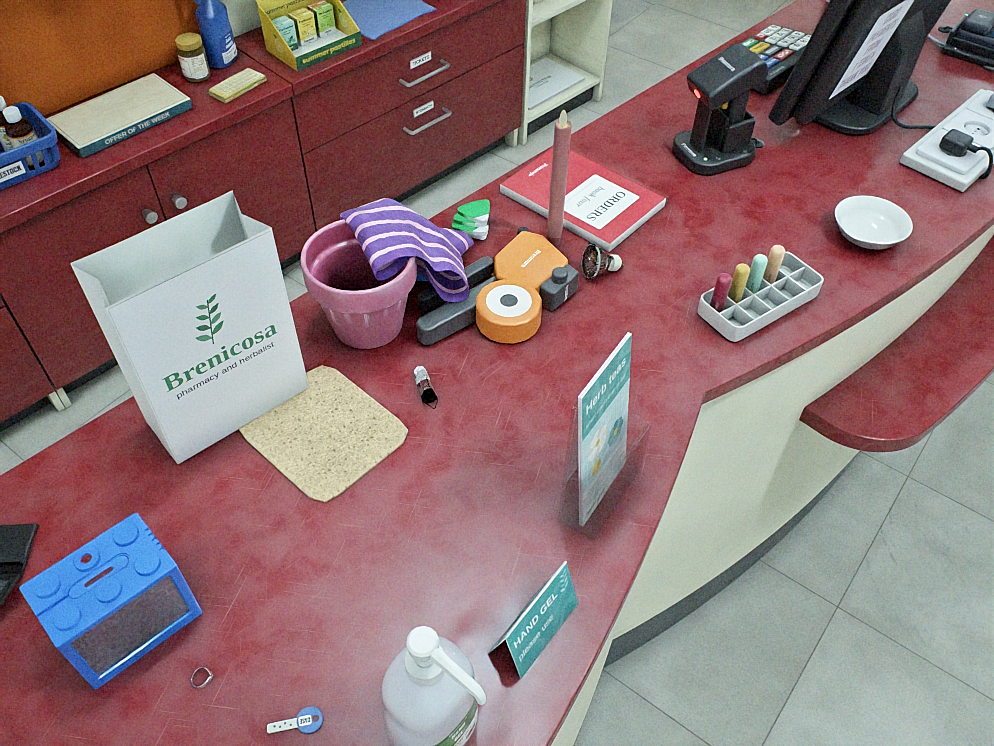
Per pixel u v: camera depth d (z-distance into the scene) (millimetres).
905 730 1791
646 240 1274
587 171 1356
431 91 2635
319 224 2608
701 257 1250
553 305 1166
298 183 2457
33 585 793
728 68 1285
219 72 2266
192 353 918
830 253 1258
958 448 2264
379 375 1100
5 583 899
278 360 1014
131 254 890
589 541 946
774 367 1140
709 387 1090
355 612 890
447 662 653
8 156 1885
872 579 2016
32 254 1993
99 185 2001
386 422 1047
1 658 855
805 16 1723
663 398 1078
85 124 2055
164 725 814
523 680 845
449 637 873
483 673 849
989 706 1824
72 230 2032
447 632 877
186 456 1007
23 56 2018
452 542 944
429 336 1116
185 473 1001
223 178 2261
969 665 1882
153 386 909
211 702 829
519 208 1321
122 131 2048
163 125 2106
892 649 1905
